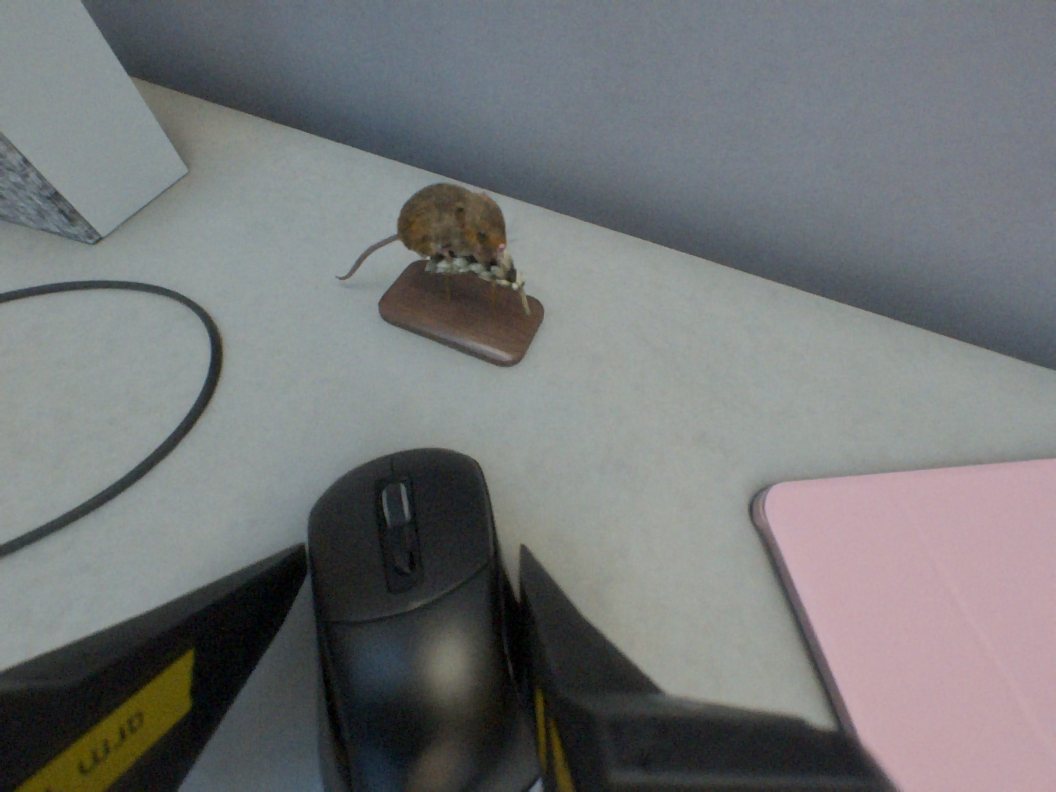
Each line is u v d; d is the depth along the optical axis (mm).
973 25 140
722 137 195
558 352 188
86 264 198
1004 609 133
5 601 125
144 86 288
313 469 152
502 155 247
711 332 201
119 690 69
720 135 194
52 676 64
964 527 146
